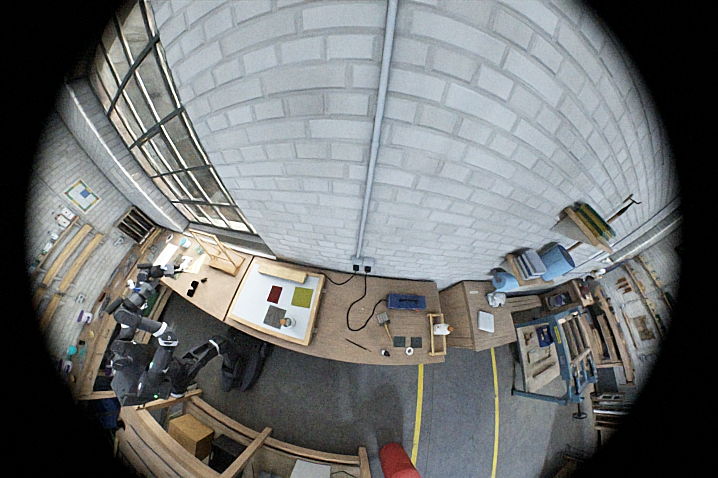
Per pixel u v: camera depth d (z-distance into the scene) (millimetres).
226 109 237
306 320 715
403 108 235
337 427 703
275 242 818
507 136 208
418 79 180
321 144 330
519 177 272
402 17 90
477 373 967
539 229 395
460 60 127
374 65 174
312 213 559
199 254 968
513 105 150
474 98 176
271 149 345
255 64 161
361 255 790
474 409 680
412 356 649
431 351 659
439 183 370
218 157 360
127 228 721
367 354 664
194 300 703
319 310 823
